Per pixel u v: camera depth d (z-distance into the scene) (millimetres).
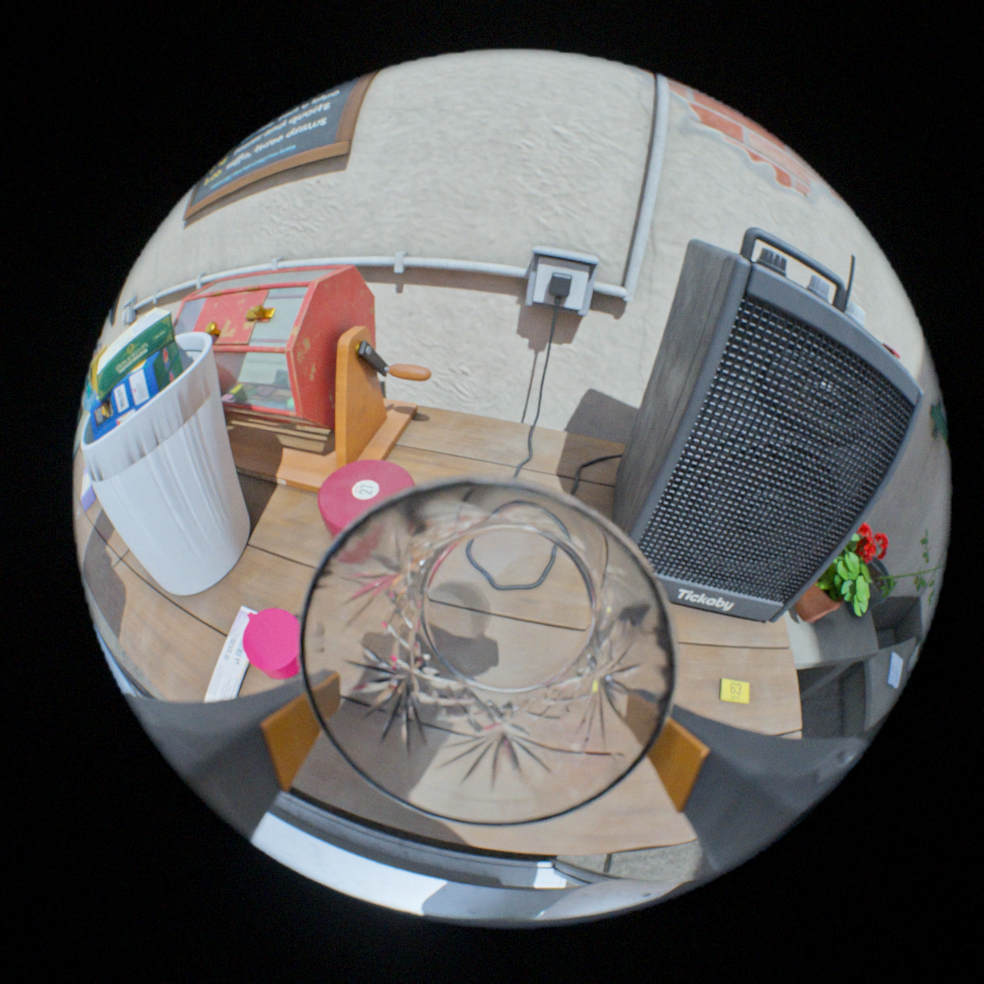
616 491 596
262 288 408
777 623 474
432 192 545
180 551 335
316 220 584
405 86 358
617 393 766
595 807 291
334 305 464
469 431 724
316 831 505
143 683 701
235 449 583
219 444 367
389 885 247
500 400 822
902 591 1021
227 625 374
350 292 494
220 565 406
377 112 409
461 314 706
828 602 714
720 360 276
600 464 699
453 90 379
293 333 401
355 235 609
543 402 809
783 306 226
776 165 349
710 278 282
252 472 555
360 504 434
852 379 237
